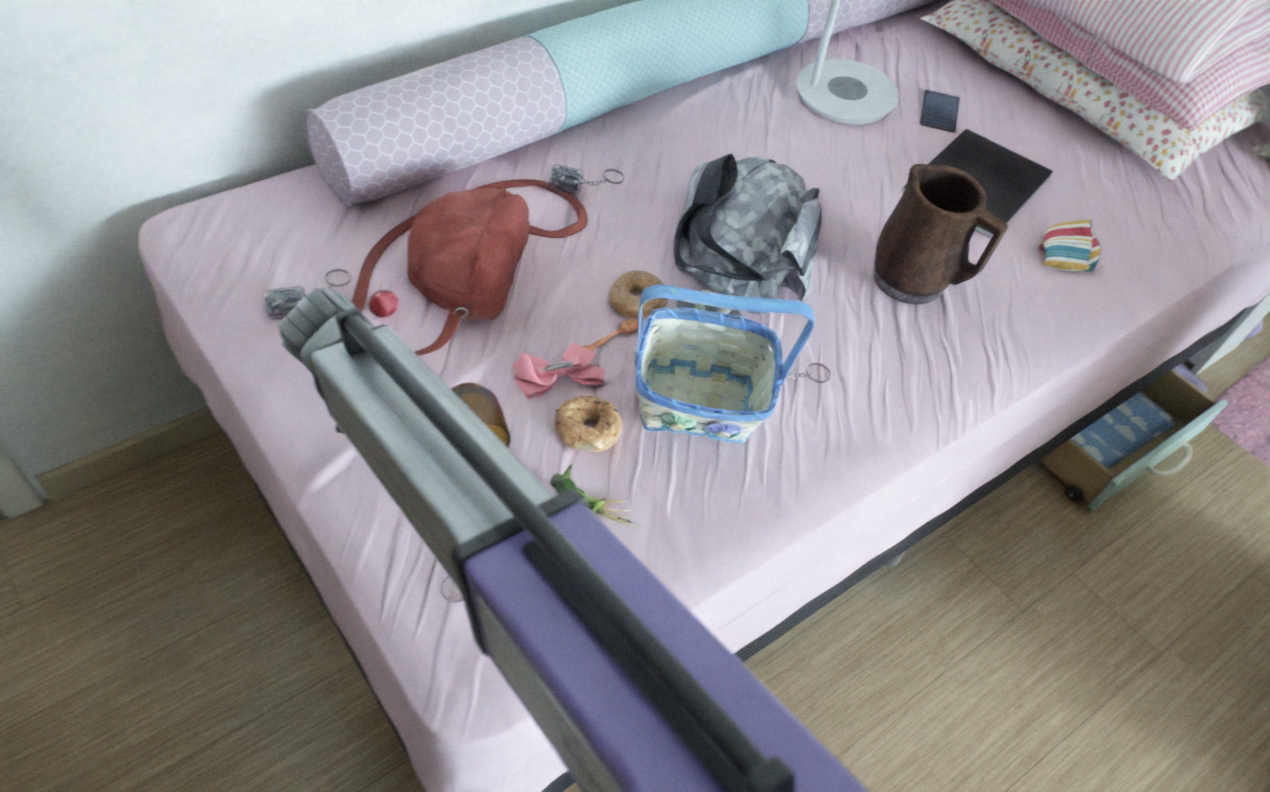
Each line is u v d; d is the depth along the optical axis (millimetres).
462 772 1053
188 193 1488
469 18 1572
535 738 1065
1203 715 1687
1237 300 1819
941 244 1356
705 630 540
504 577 589
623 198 1541
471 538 618
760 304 1097
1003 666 1708
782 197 1514
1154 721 1671
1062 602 1800
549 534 574
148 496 1766
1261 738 1672
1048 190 1657
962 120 1768
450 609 1076
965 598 1786
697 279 1450
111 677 1559
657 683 510
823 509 1213
